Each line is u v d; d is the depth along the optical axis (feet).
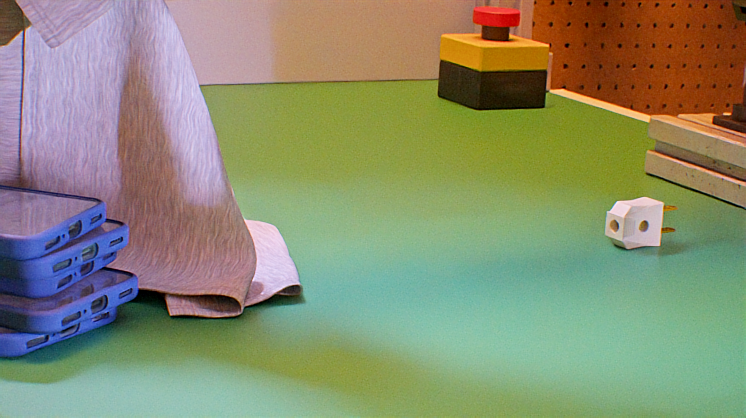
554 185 3.116
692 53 5.933
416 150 3.400
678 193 3.107
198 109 2.236
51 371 1.874
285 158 3.235
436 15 4.432
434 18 4.431
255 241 2.405
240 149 3.304
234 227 2.243
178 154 2.226
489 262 2.497
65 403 1.771
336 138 3.488
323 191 2.945
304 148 3.353
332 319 2.150
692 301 2.334
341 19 4.293
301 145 3.385
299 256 2.470
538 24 5.606
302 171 3.115
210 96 3.970
